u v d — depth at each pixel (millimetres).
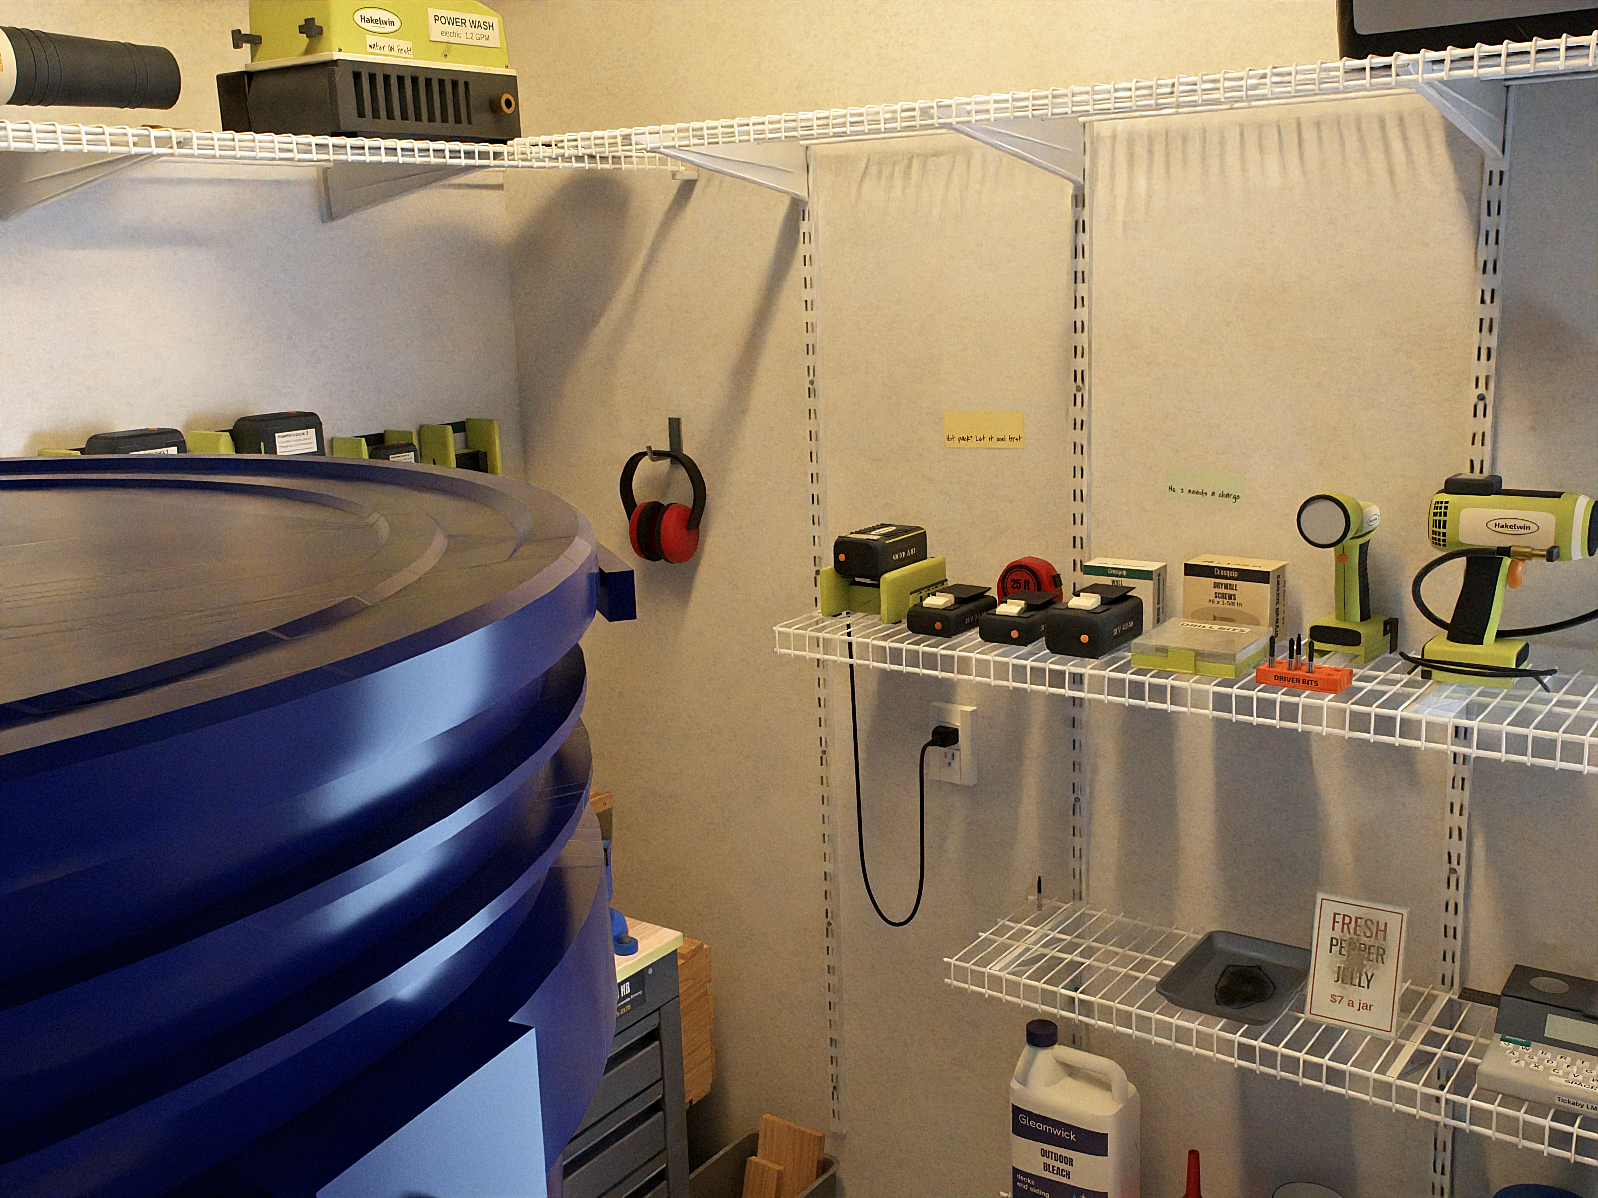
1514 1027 1787
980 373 2182
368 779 205
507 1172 216
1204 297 1979
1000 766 2291
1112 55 1987
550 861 242
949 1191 2504
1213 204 1950
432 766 218
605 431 2607
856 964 2523
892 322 2248
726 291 2407
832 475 2361
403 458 2394
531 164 2126
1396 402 1872
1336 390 1909
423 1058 212
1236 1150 2194
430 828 207
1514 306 1779
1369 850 1999
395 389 2488
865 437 2313
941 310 2198
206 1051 183
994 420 2183
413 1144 198
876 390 2286
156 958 172
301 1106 200
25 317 2006
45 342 2029
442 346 2557
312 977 199
